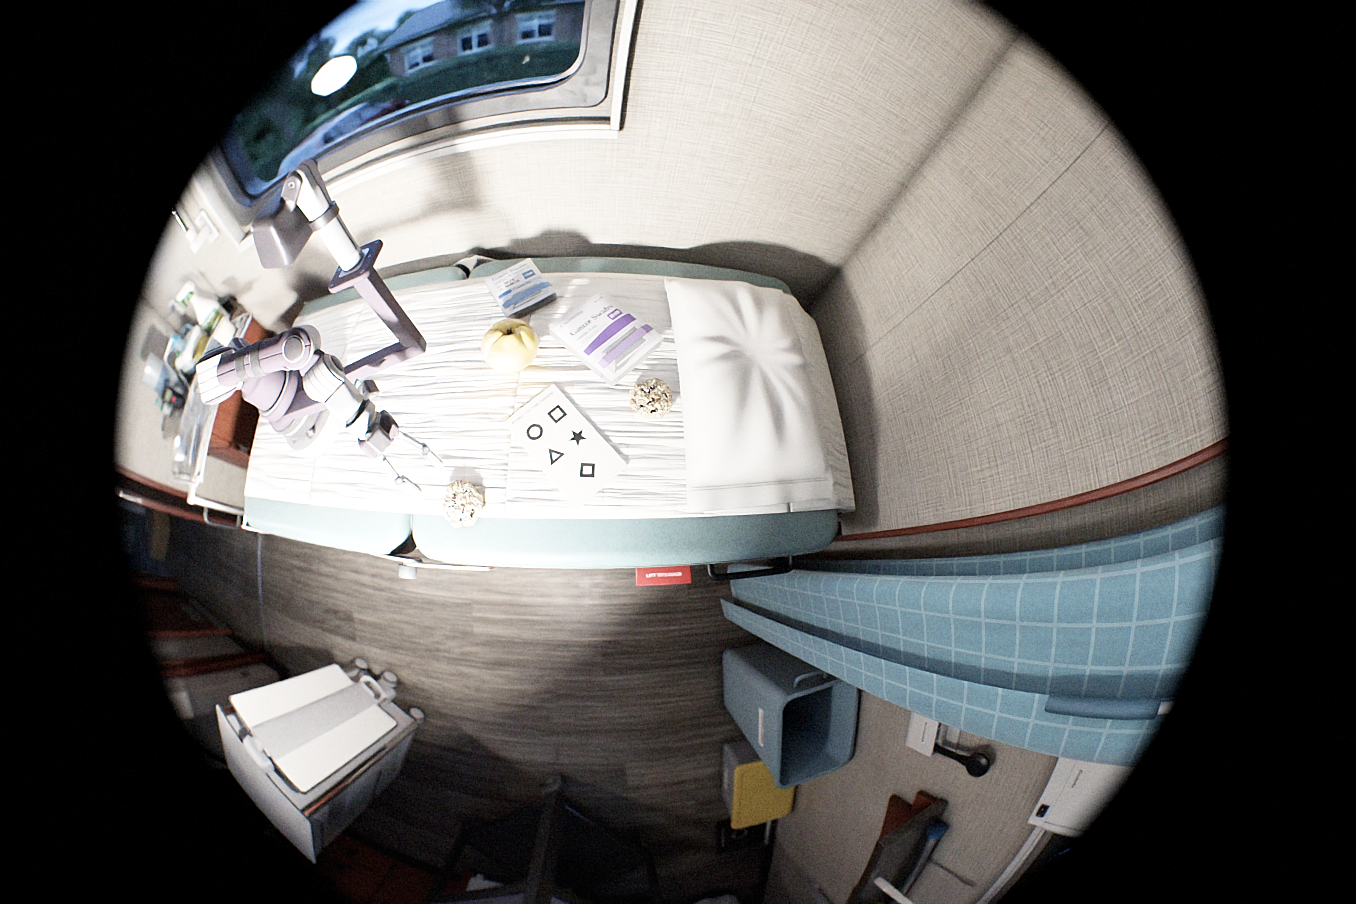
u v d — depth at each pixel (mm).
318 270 443
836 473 583
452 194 431
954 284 393
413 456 445
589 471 489
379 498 413
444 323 515
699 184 506
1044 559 250
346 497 397
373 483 416
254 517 318
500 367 461
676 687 1116
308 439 360
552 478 476
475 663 1000
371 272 221
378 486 417
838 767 610
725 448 479
